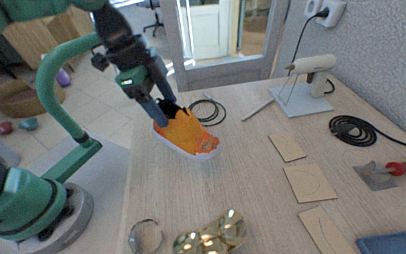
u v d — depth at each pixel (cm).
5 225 29.4
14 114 171.7
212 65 107.0
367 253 30.1
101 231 39.5
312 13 69.5
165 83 30.5
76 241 38.4
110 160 51.9
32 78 225.3
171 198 39.4
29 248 34.1
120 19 20.4
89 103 186.1
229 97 62.0
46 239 34.7
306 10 72.3
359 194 38.1
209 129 52.5
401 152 44.4
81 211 38.4
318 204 37.1
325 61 48.1
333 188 39.1
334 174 41.3
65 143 57.1
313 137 48.7
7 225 29.6
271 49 108.1
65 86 207.7
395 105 50.7
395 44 48.4
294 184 39.5
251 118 54.7
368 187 39.0
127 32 21.2
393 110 51.4
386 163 42.6
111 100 187.7
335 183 39.9
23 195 29.5
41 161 52.9
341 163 43.1
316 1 66.7
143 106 26.6
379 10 50.8
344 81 64.9
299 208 36.7
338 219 35.1
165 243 33.7
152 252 31.3
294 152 45.1
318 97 58.5
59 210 35.0
